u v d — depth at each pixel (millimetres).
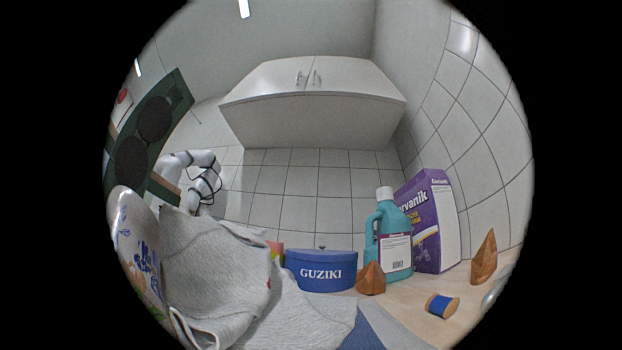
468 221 192
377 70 550
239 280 116
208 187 466
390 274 229
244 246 177
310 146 672
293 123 539
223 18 377
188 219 132
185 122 1015
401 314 85
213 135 801
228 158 682
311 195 567
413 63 370
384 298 150
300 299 122
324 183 592
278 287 163
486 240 73
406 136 568
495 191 105
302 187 586
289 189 583
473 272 62
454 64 153
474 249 137
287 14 546
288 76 487
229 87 1195
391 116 460
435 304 58
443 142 319
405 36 323
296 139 629
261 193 577
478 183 171
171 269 64
